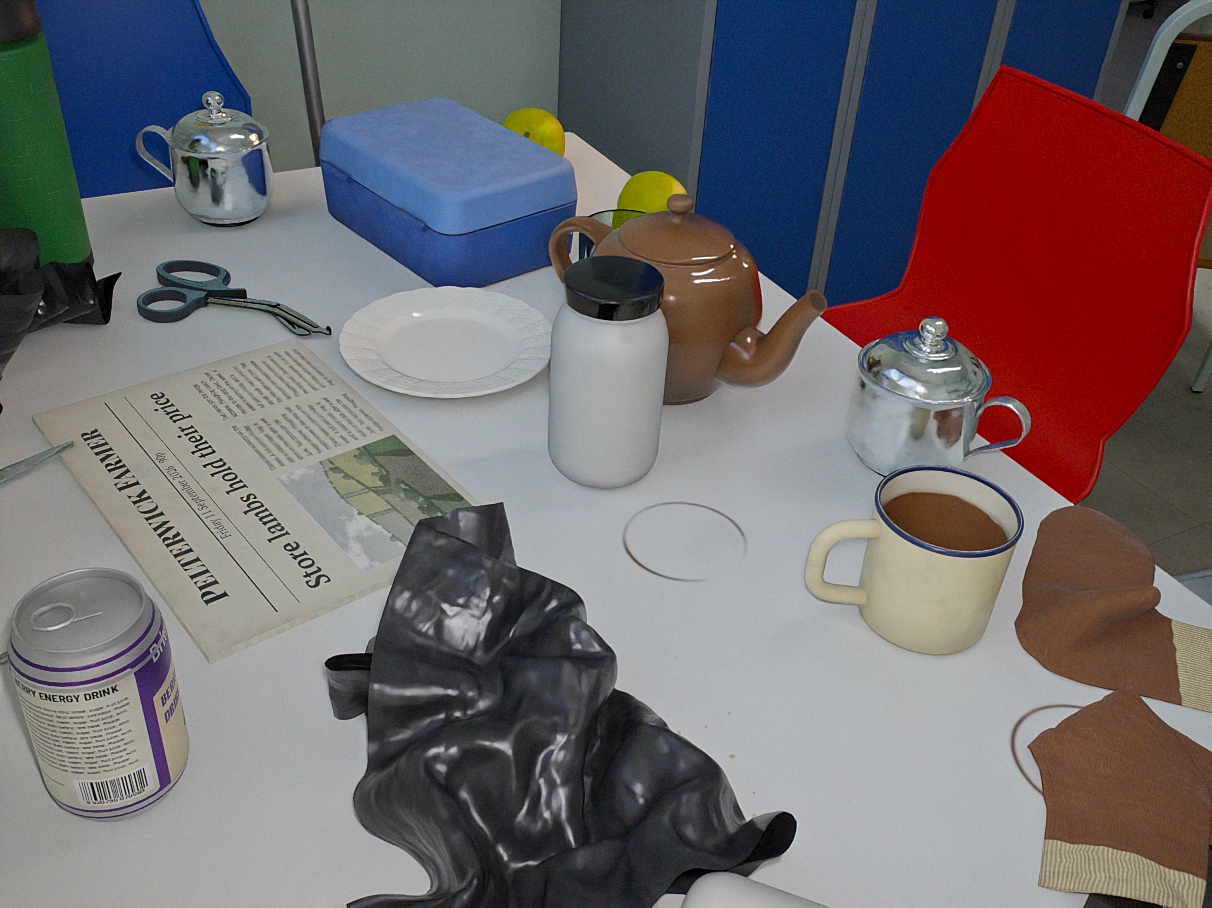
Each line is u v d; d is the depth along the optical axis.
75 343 0.943
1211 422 2.323
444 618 0.635
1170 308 1.241
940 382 0.797
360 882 0.568
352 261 1.083
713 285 0.854
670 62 1.863
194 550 0.743
